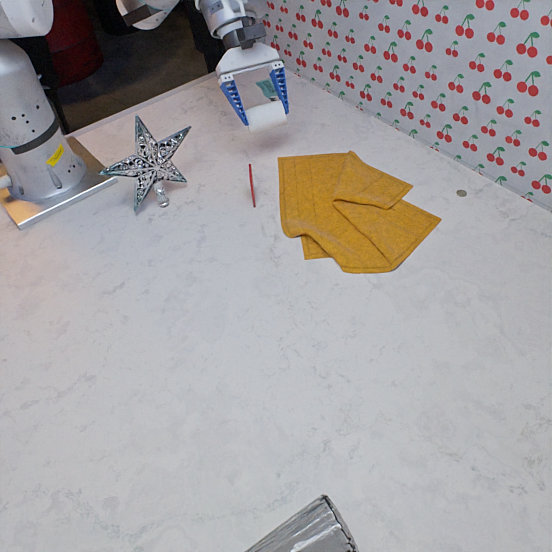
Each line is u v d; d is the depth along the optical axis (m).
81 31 3.126
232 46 1.004
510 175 1.047
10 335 0.848
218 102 1.324
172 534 0.641
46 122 0.991
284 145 1.191
